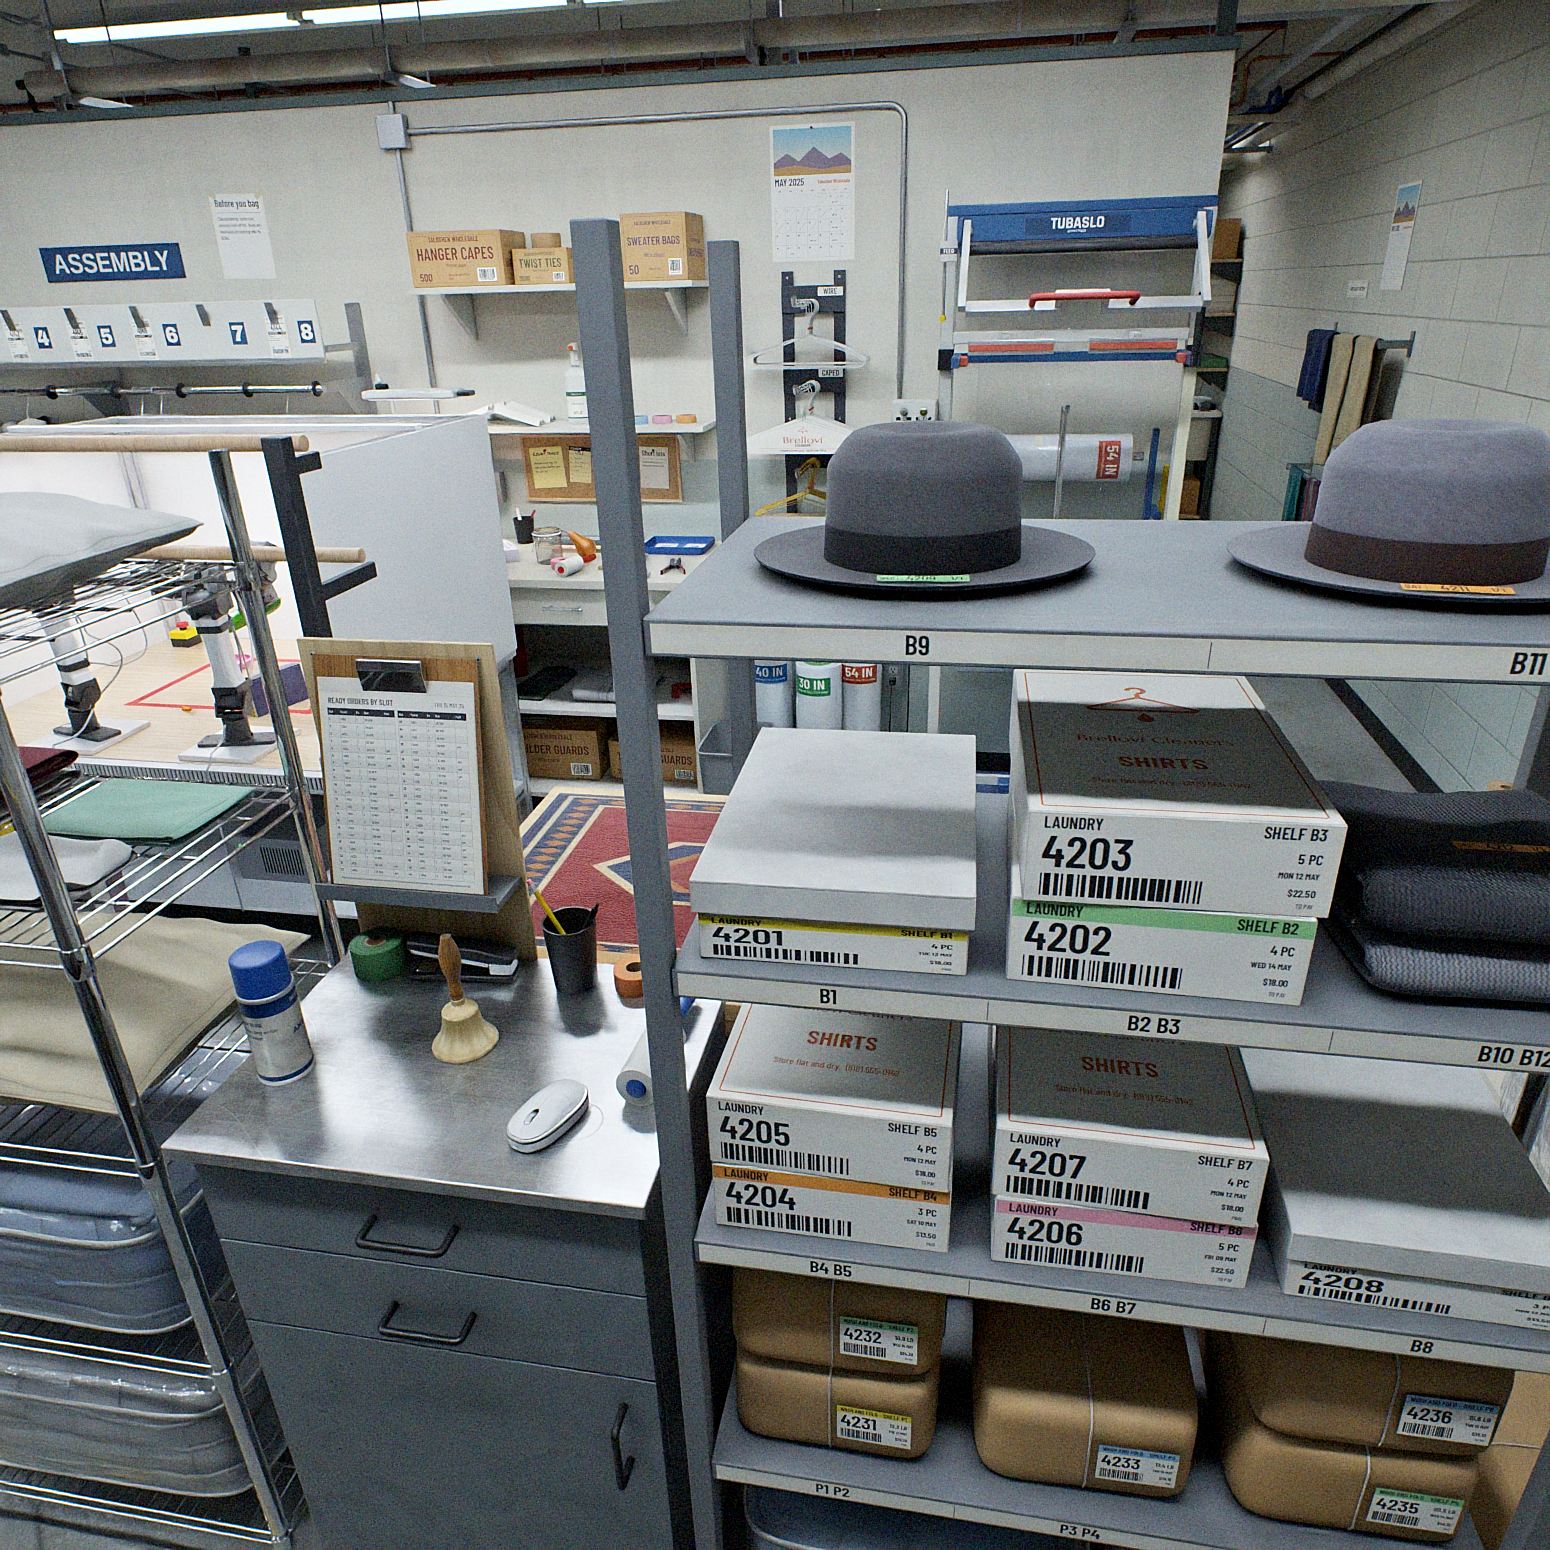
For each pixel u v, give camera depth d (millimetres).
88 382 4278
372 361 4038
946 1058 1113
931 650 810
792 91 3432
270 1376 1389
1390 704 4347
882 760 1186
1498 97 3676
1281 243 6377
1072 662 794
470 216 3762
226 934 1543
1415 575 846
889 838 1018
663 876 942
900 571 914
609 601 838
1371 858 916
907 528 900
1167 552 1000
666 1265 1269
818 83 3410
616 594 835
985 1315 1293
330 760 1405
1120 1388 1197
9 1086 1298
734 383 1131
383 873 1427
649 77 3479
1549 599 779
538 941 1780
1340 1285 1023
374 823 1413
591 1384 1277
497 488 4105
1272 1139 1113
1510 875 878
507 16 5924
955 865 967
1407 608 813
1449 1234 998
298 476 1470
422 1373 1328
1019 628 792
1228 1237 1024
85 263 4074
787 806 1086
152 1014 1371
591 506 4120
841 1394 1225
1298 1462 1143
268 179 3832
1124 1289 1051
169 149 3850
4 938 1509
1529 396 3359
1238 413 7245
